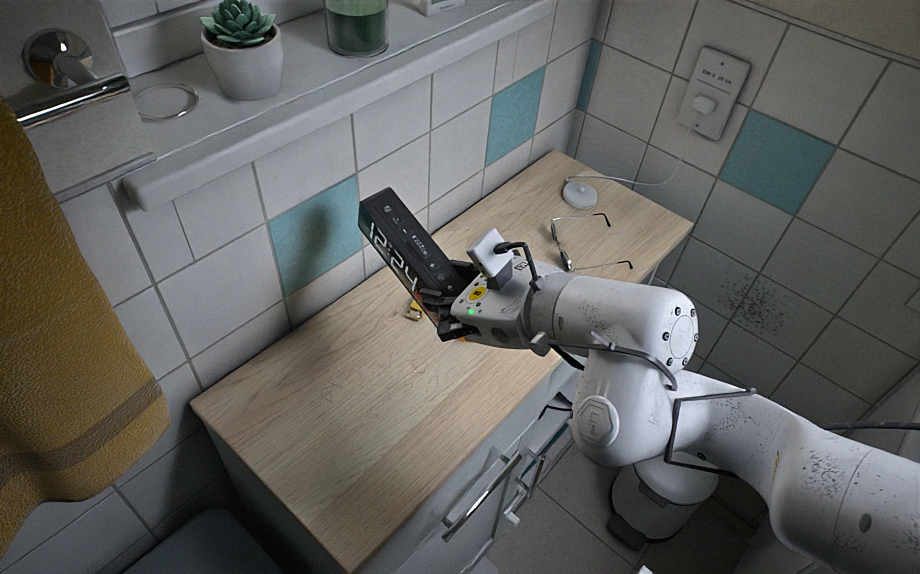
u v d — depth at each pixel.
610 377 0.501
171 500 0.957
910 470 0.381
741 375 1.394
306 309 0.956
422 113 0.914
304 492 0.775
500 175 1.208
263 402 0.854
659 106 1.176
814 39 0.943
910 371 1.124
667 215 1.186
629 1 1.106
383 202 0.751
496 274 0.608
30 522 0.763
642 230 1.152
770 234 1.163
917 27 0.861
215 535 0.957
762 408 0.514
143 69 0.727
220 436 0.819
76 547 0.850
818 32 0.933
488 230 0.612
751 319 1.295
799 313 1.211
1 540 0.630
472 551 1.339
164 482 0.920
